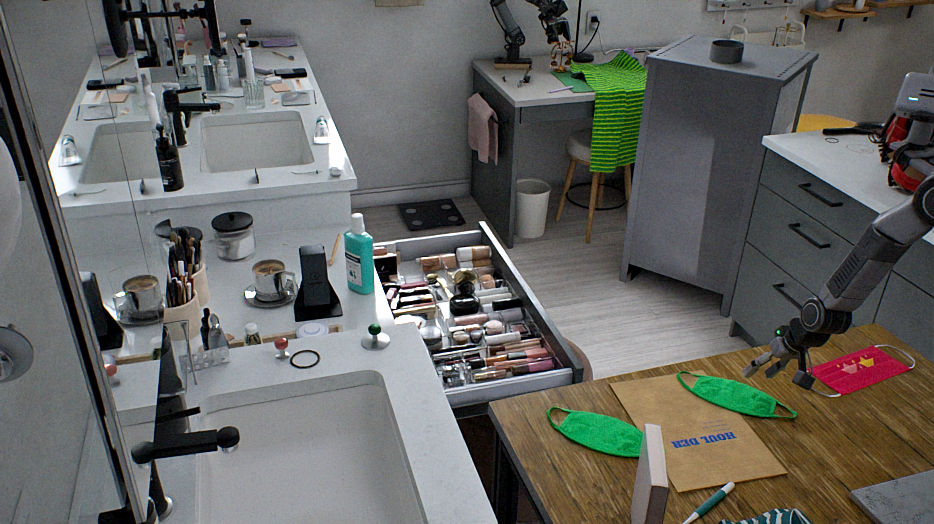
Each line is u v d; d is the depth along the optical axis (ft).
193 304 5.820
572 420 4.845
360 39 12.146
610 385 5.151
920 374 5.338
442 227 12.933
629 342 10.177
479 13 12.476
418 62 12.586
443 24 12.398
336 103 12.536
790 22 13.708
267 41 11.398
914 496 4.315
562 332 10.350
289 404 4.766
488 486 7.324
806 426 4.861
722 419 4.881
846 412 4.983
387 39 12.264
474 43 12.695
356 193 13.379
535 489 4.367
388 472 4.768
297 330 5.687
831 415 4.955
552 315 10.699
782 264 9.004
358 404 4.915
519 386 5.853
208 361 4.764
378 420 4.971
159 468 4.061
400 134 13.106
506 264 7.230
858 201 7.765
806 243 8.568
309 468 4.839
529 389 5.897
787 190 8.756
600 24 13.157
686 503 4.300
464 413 5.773
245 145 8.972
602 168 11.747
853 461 4.608
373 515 4.528
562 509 4.246
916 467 4.578
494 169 12.480
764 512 4.257
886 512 4.212
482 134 11.862
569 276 11.614
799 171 8.528
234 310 6.244
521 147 13.880
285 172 7.392
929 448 4.718
